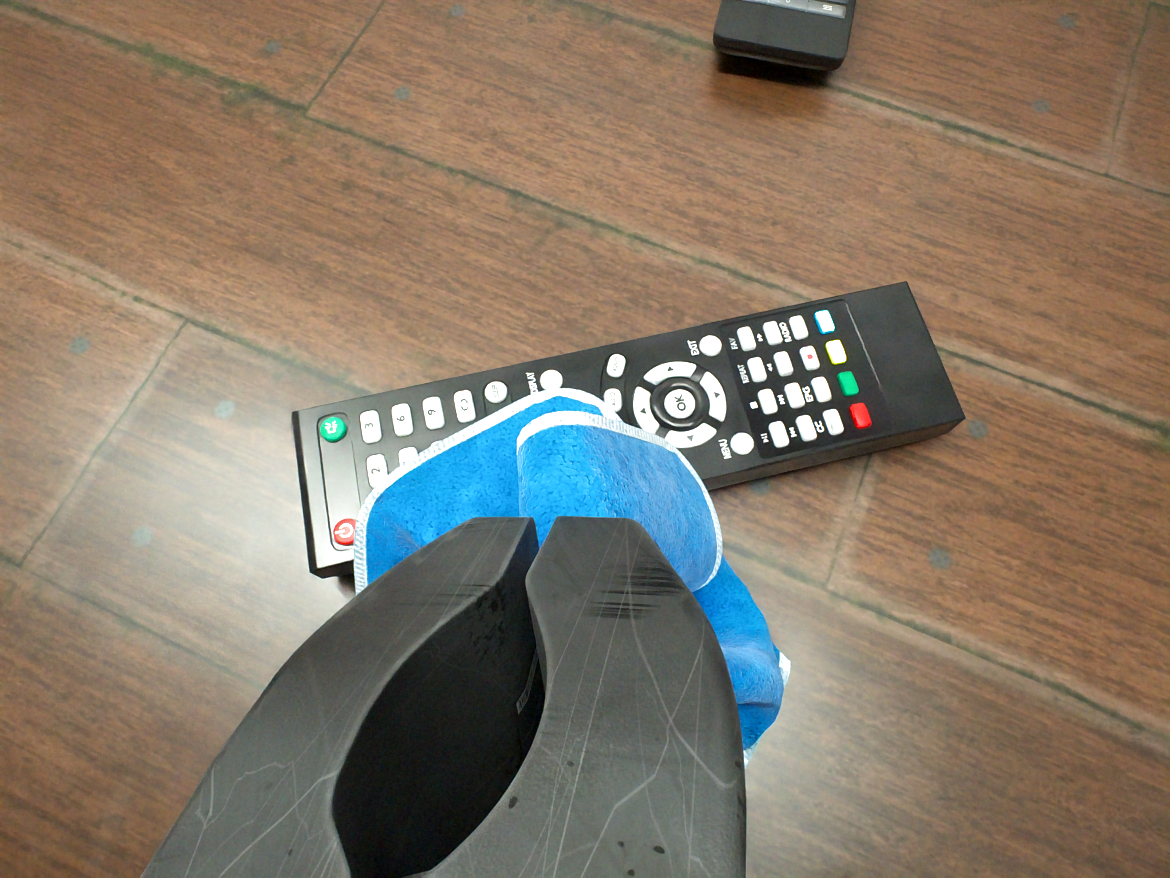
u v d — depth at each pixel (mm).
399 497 213
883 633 232
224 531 243
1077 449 252
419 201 286
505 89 303
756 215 283
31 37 313
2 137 296
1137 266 275
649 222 282
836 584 237
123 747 222
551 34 313
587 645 106
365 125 298
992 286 273
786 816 215
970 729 223
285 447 253
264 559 240
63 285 274
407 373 262
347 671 105
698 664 101
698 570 203
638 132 296
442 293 272
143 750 222
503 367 239
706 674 99
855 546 241
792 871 211
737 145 294
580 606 115
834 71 306
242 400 259
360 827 96
